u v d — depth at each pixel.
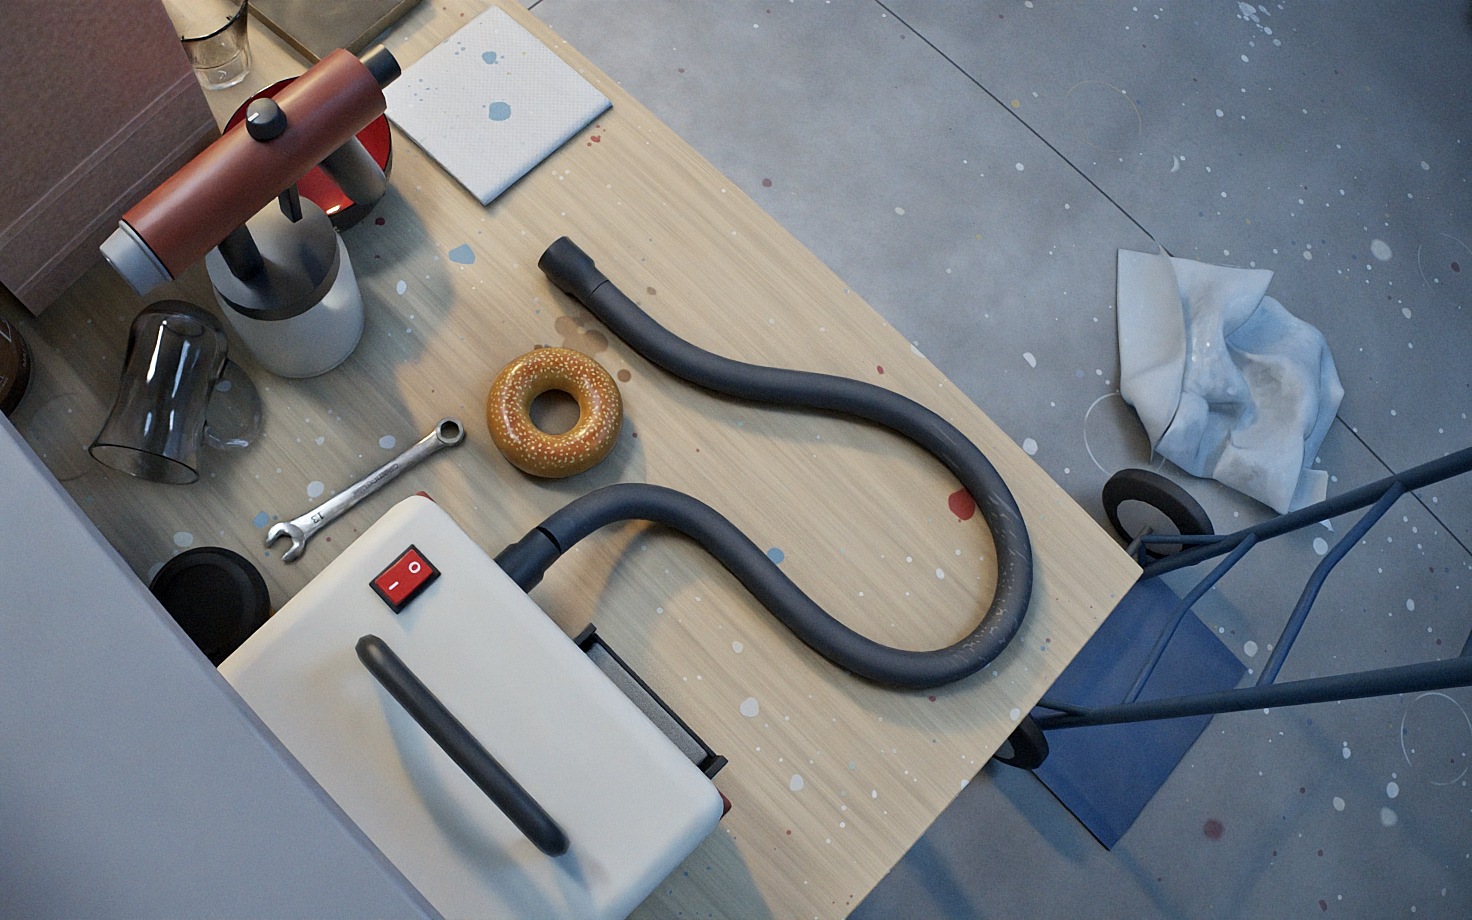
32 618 0.286
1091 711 1.407
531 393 0.829
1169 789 1.656
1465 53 2.070
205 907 0.268
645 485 0.803
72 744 0.277
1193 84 2.011
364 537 0.625
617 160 0.910
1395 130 2.005
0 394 0.808
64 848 0.270
